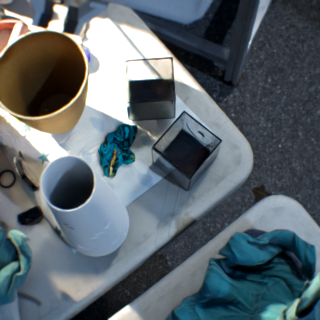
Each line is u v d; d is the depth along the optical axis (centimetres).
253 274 74.8
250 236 74.1
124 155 86.5
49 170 59.8
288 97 156.1
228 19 163.9
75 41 75.6
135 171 86.3
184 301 74.2
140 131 88.3
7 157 87.2
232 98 156.0
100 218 64.5
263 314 69.9
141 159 86.9
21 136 88.3
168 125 88.5
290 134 152.7
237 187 87.1
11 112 72.4
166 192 85.4
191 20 38.3
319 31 162.7
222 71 158.6
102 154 86.5
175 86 90.6
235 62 143.8
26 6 95.9
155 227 83.8
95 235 68.6
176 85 90.7
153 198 85.1
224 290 71.6
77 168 64.9
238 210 146.6
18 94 82.7
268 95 156.3
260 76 158.1
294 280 74.5
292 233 76.0
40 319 79.7
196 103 89.7
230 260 76.1
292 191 147.9
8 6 96.1
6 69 77.8
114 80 91.0
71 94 89.2
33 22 38.2
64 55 81.4
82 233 66.2
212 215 146.3
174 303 80.4
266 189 148.1
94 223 64.3
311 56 160.1
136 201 85.0
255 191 147.9
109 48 92.8
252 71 158.5
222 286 71.6
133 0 36.3
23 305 80.4
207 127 88.3
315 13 164.7
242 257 72.2
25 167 77.8
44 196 58.0
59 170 62.9
